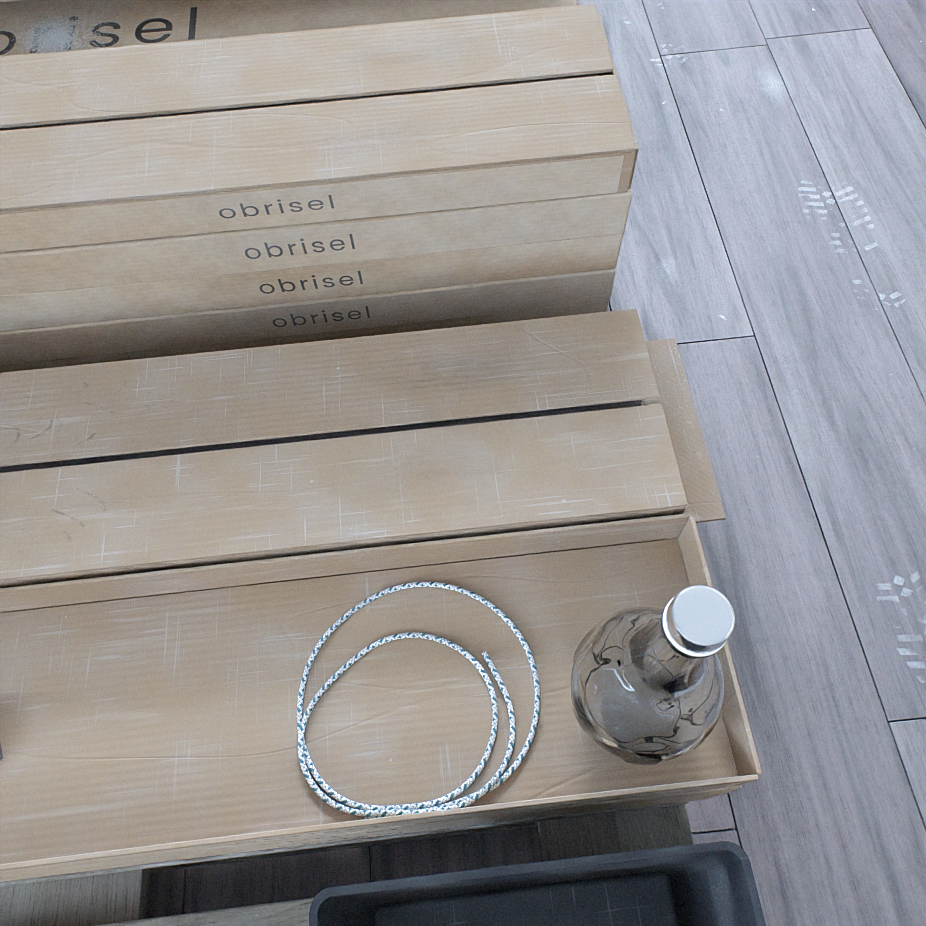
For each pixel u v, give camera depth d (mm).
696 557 688
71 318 872
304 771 647
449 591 721
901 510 1029
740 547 1012
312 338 949
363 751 659
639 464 715
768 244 1245
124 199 731
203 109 786
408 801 640
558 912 702
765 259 1231
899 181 1298
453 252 843
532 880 636
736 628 963
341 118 771
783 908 826
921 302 1183
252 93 791
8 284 813
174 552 689
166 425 749
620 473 712
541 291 914
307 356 782
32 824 641
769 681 933
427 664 691
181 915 714
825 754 894
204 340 927
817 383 1123
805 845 852
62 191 735
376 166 739
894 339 1154
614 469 714
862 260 1225
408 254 836
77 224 751
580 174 761
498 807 590
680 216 1278
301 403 756
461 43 818
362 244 815
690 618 438
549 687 679
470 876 543
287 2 954
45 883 748
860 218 1264
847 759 891
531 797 639
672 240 1254
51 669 699
